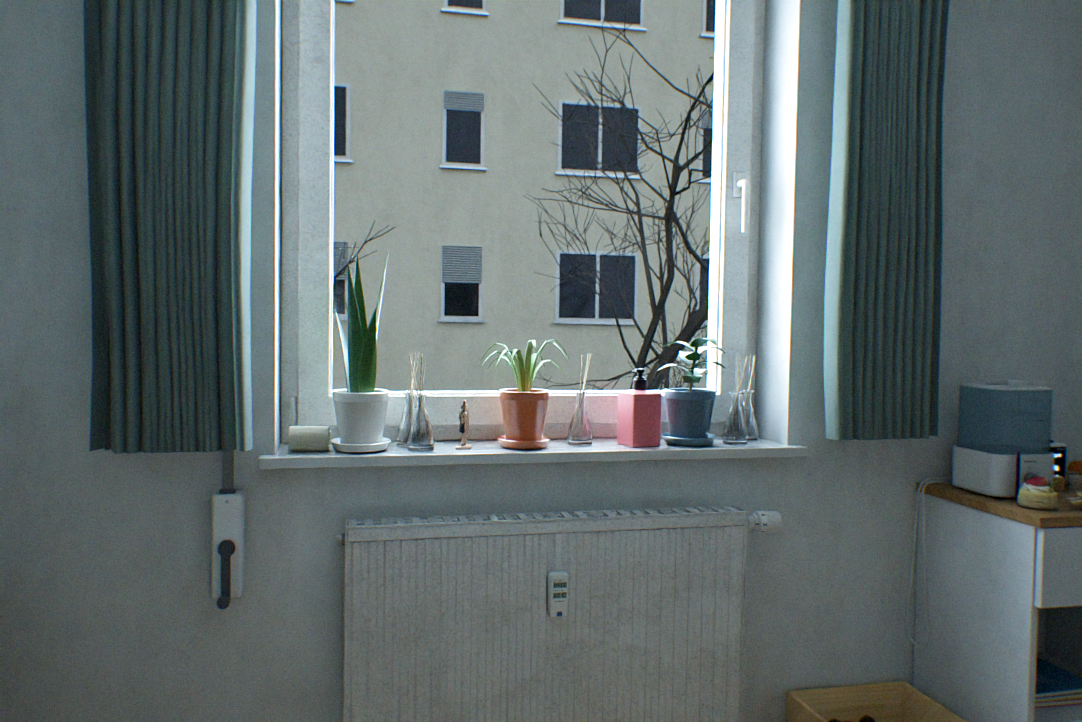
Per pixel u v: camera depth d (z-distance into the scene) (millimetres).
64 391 1739
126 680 1790
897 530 2194
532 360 2032
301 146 1962
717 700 2003
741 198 2214
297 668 1868
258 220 1809
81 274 1737
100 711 1781
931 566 2151
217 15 1651
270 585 1847
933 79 2014
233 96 1669
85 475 1755
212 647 1826
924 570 2151
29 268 1715
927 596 2165
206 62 1659
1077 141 2267
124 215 1618
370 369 1883
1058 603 1834
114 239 1622
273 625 1852
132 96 1632
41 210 1715
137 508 1780
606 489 2011
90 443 1656
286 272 1988
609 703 1939
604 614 1928
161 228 1635
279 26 1912
